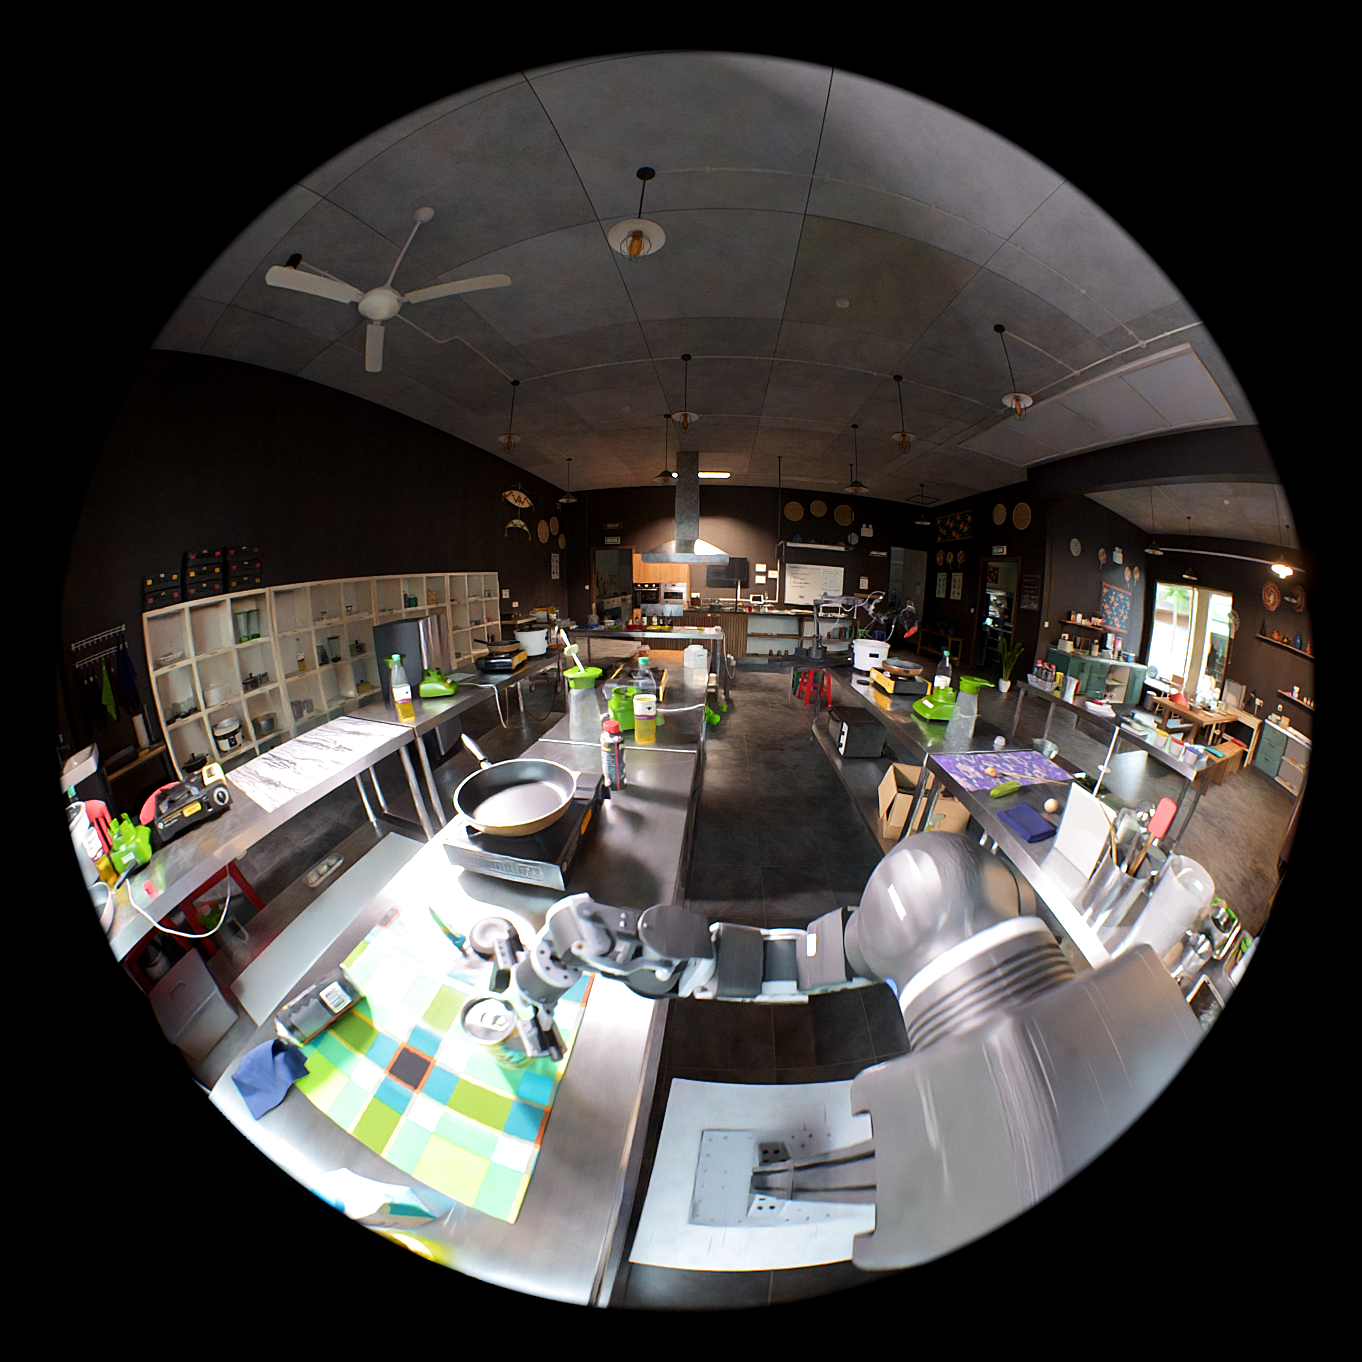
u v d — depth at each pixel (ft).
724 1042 2.683
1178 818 3.222
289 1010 0.514
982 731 4.376
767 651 20.982
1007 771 3.198
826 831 6.349
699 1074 2.308
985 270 2.474
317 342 3.515
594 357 8.710
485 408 11.000
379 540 10.191
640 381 10.539
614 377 10.136
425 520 12.495
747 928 1.031
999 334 4.258
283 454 5.101
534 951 0.921
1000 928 0.361
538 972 0.863
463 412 10.874
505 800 2.333
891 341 6.462
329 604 8.226
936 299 4.132
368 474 8.843
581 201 2.555
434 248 2.650
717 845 6.100
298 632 6.612
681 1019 2.984
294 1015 0.513
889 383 8.760
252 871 3.047
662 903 1.977
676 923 0.974
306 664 7.412
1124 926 0.862
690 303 6.220
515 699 13.679
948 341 5.526
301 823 4.810
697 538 19.653
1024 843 2.050
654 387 11.035
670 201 2.776
